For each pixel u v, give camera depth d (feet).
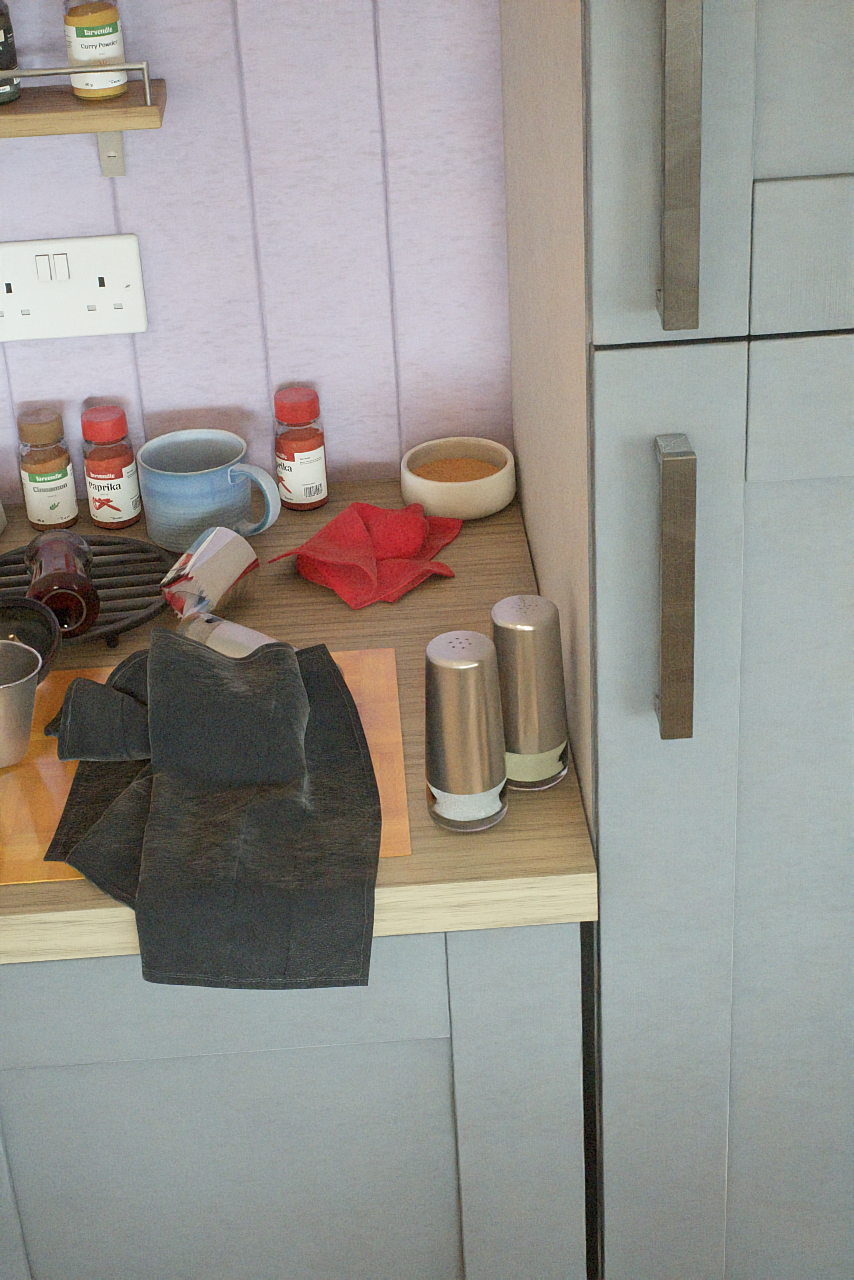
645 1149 4.970
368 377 6.078
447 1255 5.132
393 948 4.643
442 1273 5.161
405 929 4.530
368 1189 5.014
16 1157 4.907
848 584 4.287
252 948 4.481
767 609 4.305
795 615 4.315
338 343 6.023
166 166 5.750
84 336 5.972
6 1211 4.956
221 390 6.076
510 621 4.574
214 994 4.678
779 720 4.436
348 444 6.177
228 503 5.741
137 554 5.769
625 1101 4.894
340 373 6.067
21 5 5.520
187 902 4.447
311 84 5.661
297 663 4.966
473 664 4.438
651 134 3.790
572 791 4.760
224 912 4.455
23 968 4.615
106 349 5.995
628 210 3.856
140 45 5.589
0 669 5.006
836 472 4.137
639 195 3.844
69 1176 4.944
